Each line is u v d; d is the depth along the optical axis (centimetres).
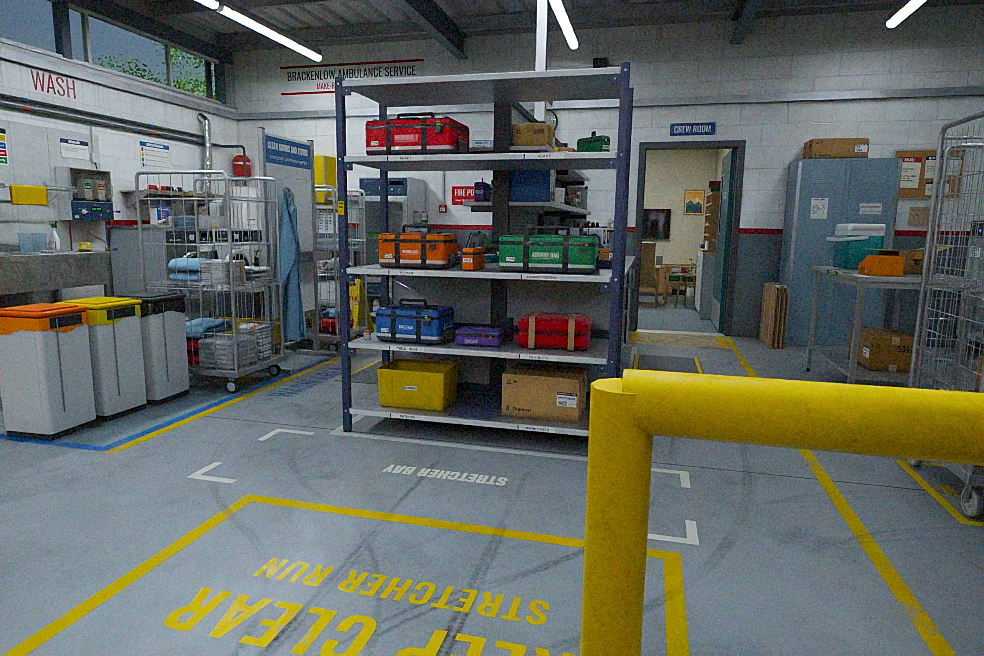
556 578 210.8
